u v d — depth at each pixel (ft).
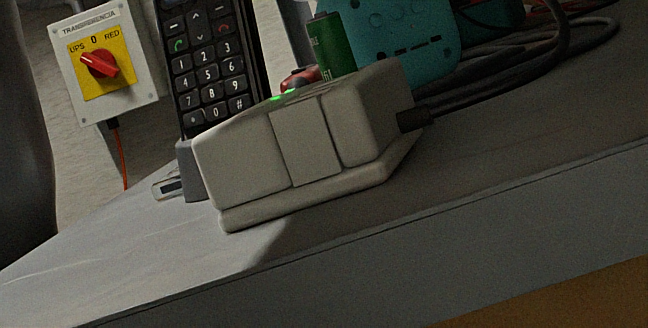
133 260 1.440
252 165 1.381
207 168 1.380
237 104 1.845
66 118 6.794
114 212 2.156
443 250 1.147
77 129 6.807
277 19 6.860
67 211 6.852
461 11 3.434
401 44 2.478
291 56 6.891
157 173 2.763
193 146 1.378
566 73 1.959
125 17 6.484
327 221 1.257
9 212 2.961
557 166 1.150
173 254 1.380
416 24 2.493
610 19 2.574
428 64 2.503
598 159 1.154
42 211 3.060
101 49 6.462
